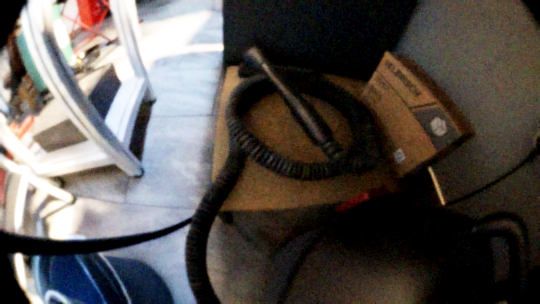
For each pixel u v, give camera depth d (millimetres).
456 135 192
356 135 358
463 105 262
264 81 371
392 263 91
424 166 296
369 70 535
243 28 384
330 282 108
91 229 282
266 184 292
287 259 231
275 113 391
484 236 58
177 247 339
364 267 103
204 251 201
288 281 137
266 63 343
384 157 371
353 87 524
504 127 150
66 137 237
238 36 404
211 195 235
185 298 267
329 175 293
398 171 332
